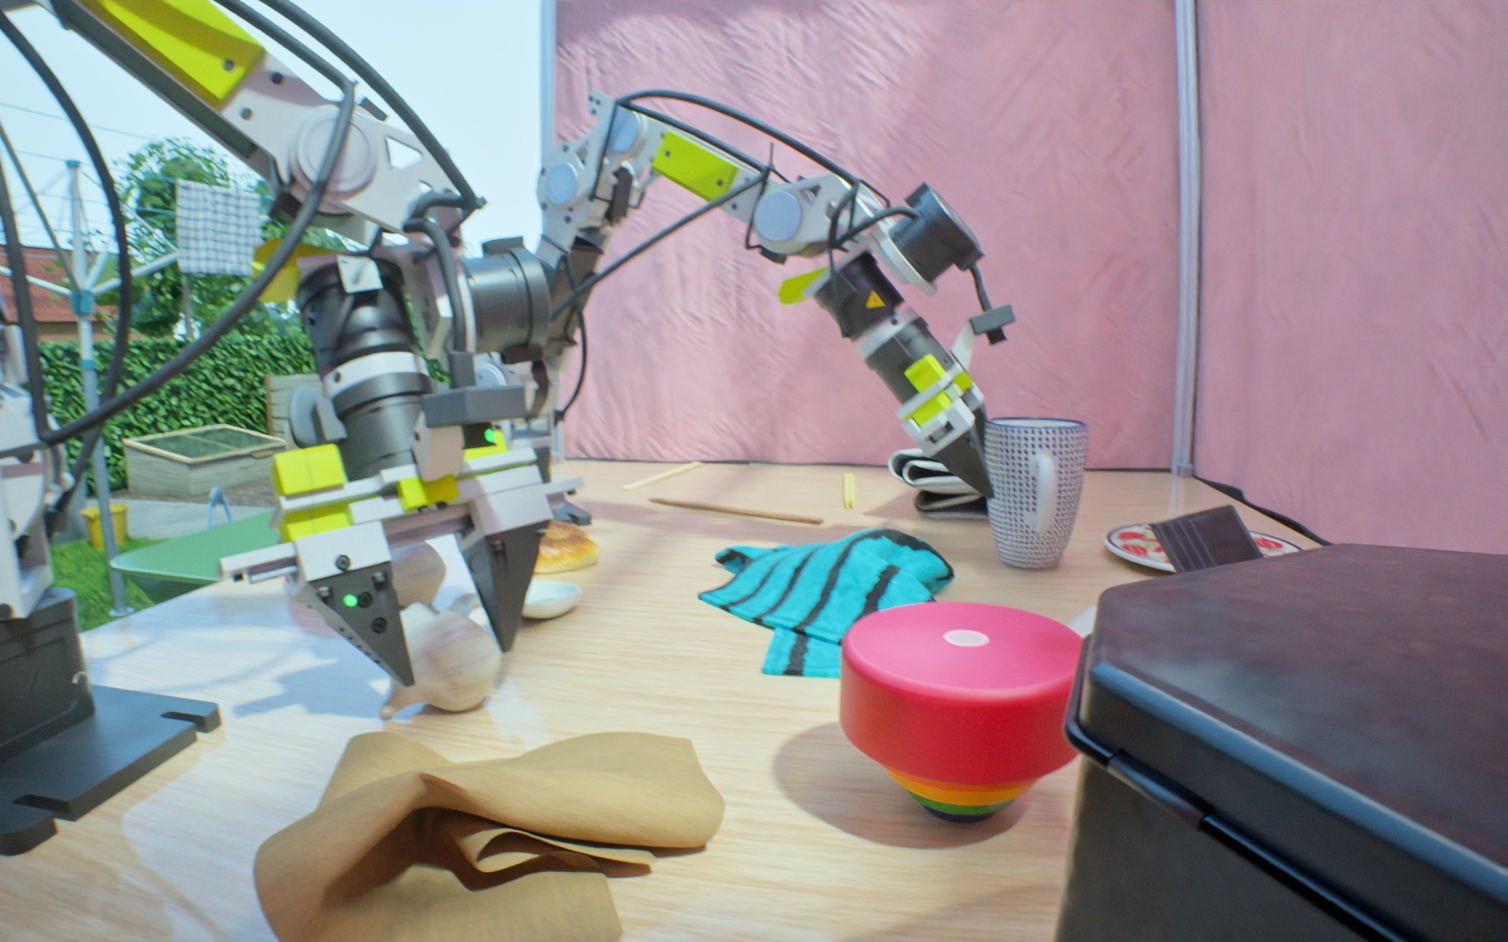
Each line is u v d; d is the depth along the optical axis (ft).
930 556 1.847
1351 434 2.097
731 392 4.044
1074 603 1.810
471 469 1.351
